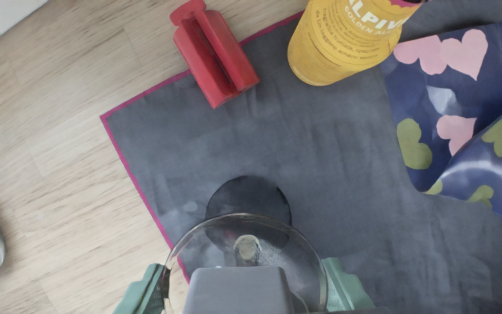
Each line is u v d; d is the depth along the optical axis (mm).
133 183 354
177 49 341
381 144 345
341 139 345
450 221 351
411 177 339
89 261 364
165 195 354
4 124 351
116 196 356
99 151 352
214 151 349
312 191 351
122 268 364
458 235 352
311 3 204
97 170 354
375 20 156
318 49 211
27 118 350
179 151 350
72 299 369
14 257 366
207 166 350
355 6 158
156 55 341
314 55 229
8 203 360
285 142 347
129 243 361
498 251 354
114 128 348
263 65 340
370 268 357
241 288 118
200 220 354
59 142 352
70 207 359
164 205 355
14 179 357
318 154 347
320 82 304
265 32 336
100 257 363
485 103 325
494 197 317
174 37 316
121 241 361
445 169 316
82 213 359
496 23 326
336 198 351
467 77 324
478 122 331
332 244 356
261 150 348
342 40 194
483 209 349
